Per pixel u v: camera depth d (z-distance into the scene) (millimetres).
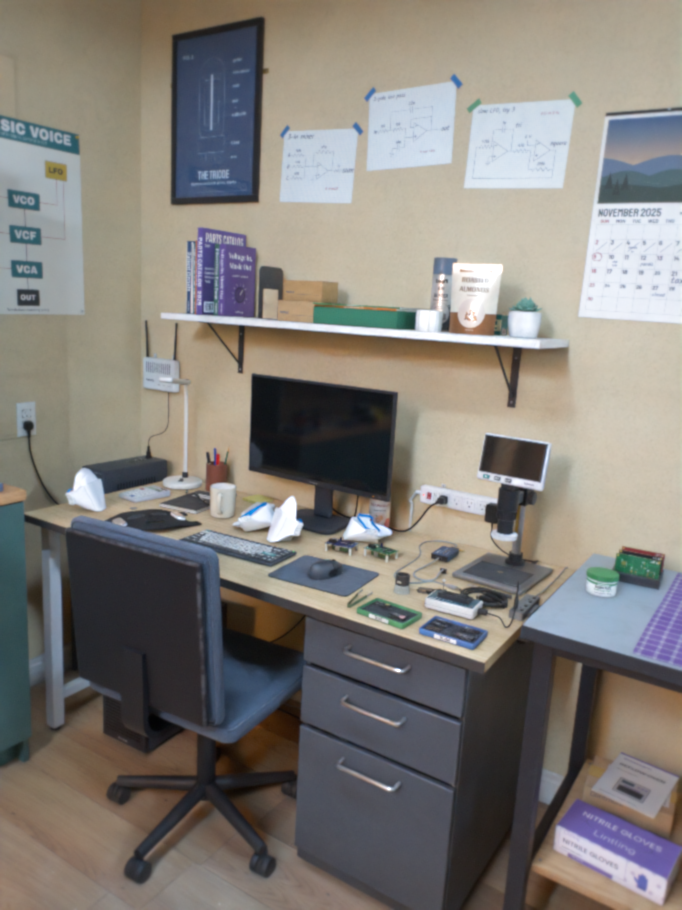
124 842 1908
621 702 2003
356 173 2214
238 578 1794
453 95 2016
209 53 2438
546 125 1893
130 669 1658
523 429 2044
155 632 1608
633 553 1768
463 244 2062
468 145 2014
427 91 2055
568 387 1959
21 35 2235
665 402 1833
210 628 1562
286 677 1889
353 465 2147
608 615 1546
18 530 2039
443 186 2070
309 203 2321
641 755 1994
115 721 2307
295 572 1845
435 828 1587
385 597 1728
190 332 2679
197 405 2712
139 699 1661
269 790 2144
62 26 2344
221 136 2461
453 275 1898
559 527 2028
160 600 1575
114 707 2300
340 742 1702
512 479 1834
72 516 2212
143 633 1629
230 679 1859
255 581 1781
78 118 2445
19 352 2398
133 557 1585
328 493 2275
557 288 1938
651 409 1854
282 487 2547
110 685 1733
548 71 1872
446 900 1622
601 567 1697
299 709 2581
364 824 1695
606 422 1918
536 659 1502
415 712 1573
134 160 2665
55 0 2310
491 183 1993
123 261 2695
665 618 1545
